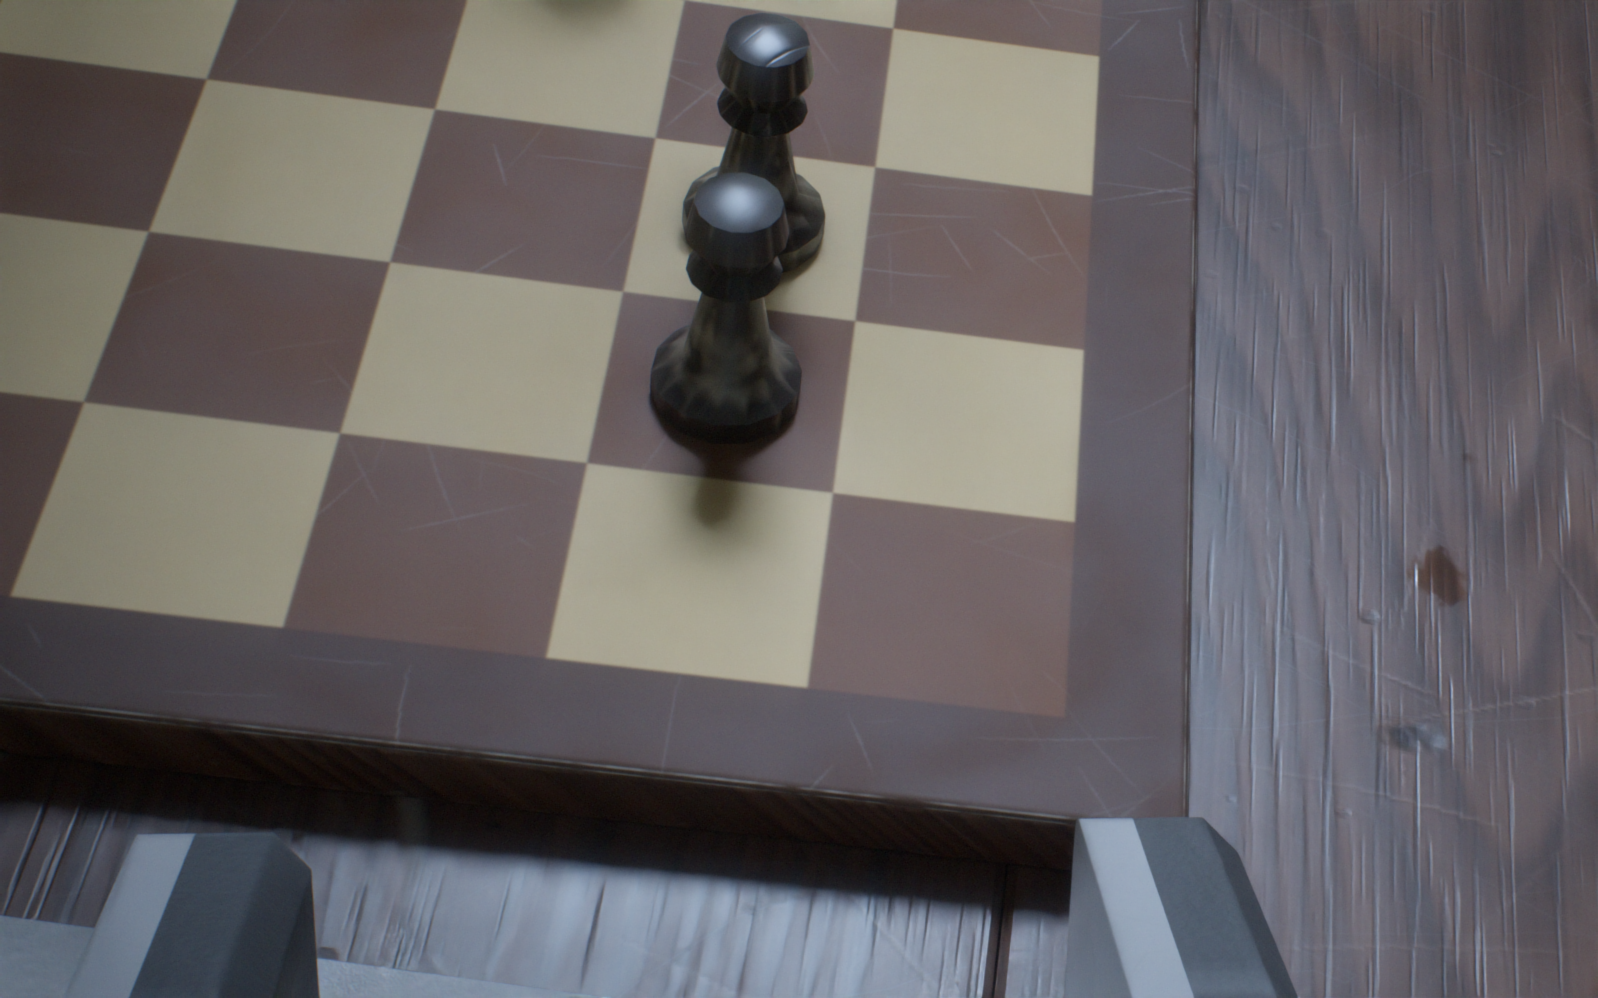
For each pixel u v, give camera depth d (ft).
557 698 1.413
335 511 1.471
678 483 1.518
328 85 1.685
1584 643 1.598
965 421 1.579
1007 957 1.405
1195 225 1.718
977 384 1.600
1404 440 1.684
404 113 1.678
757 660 1.447
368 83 1.691
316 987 0.508
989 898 1.426
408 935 1.363
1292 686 1.546
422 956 1.357
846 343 1.606
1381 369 1.722
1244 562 1.601
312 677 1.399
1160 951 0.471
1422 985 1.430
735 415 1.532
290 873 0.493
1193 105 1.790
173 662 1.393
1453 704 1.555
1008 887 1.437
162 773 1.403
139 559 1.432
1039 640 1.483
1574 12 1.989
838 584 1.488
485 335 1.569
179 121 1.646
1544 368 1.743
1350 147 1.856
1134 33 1.829
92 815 1.382
